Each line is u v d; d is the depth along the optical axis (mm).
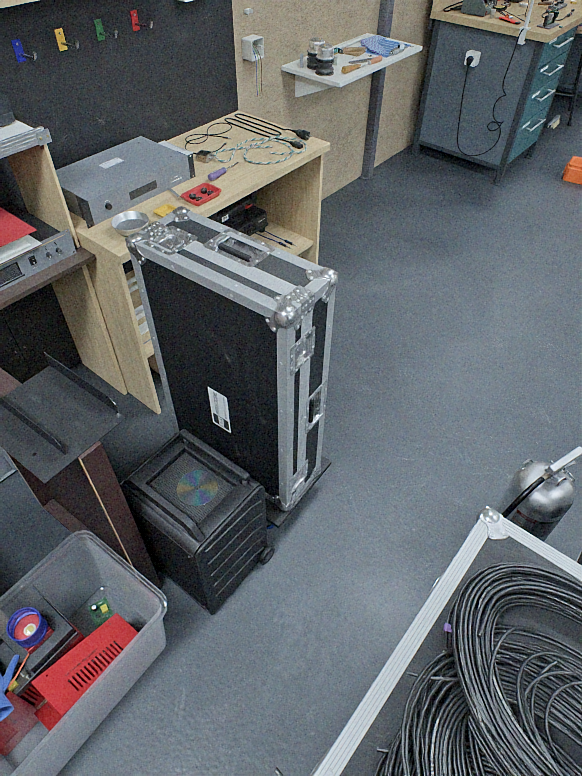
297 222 2609
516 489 1624
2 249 1612
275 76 2654
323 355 1461
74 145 1939
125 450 2148
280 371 1327
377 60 2678
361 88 3256
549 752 840
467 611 883
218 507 1482
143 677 1595
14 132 1485
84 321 2140
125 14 1855
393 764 815
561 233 3275
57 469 1138
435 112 3688
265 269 1302
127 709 1538
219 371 1511
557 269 3021
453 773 790
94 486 1239
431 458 2140
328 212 3408
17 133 1481
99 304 2000
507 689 870
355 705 1552
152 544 1636
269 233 2647
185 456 1621
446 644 936
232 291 1246
